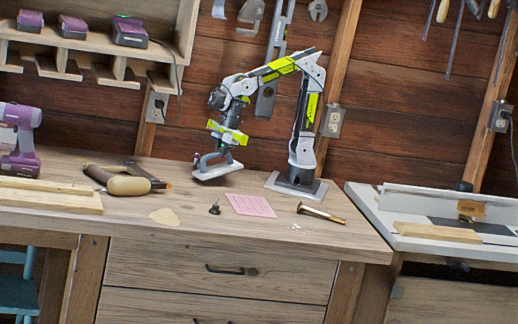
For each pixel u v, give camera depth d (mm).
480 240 4082
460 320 4151
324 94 4386
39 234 3620
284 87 4383
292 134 4221
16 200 3562
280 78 4368
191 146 4376
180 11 4054
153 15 4075
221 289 3816
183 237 3673
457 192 4270
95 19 4035
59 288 4225
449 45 4474
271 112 4221
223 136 4069
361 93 4458
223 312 3844
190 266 3765
